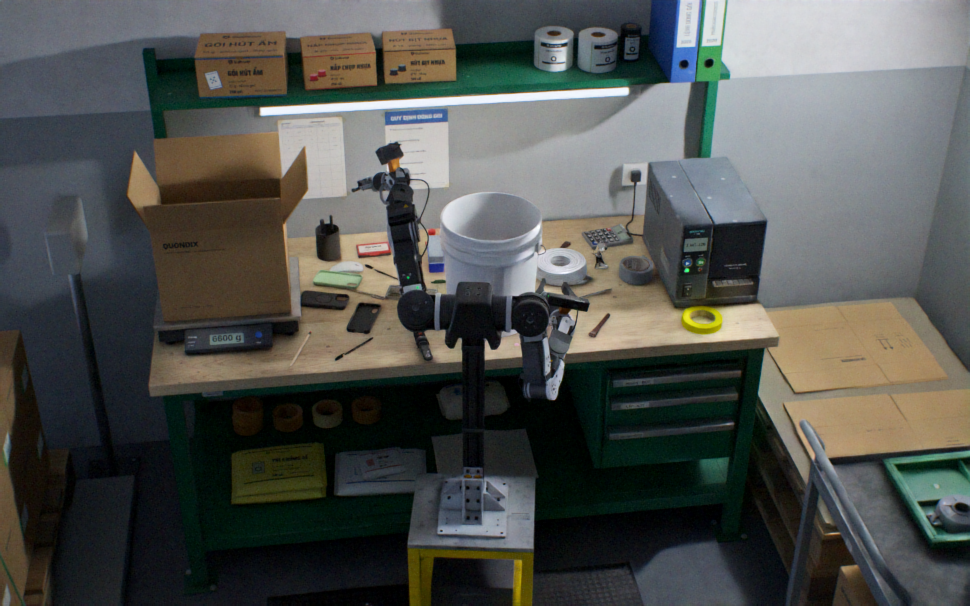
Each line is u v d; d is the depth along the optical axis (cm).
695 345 408.5
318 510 439.9
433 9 424.3
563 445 468.4
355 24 423.4
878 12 446.3
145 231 453.0
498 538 388.9
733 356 416.9
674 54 409.1
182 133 435.5
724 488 449.8
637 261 441.8
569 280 432.4
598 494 447.1
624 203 473.1
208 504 442.2
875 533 345.0
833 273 502.4
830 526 398.7
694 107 456.1
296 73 419.9
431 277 439.1
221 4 414.0
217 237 390.4
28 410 426.5
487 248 391.0
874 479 362.7
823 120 465.9
